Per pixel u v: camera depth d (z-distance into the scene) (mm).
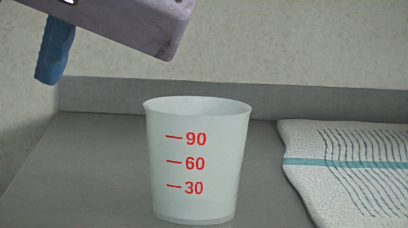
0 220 768
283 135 1045
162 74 1133
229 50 1128
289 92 1129
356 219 789
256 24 1124
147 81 1128
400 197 856
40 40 1127
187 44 1127
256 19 1123
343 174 916
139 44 611
